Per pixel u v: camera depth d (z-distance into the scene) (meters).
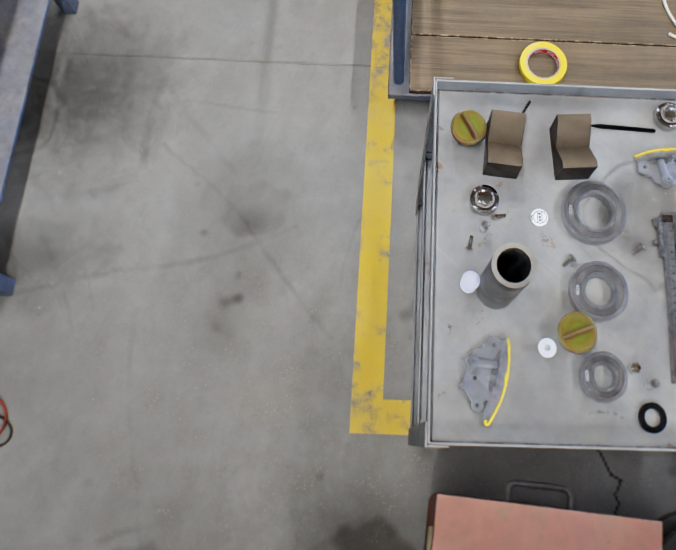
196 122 2.080
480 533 1.317
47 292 1.893
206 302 1.901
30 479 1.736
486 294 1.071
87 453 1.761
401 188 2.036
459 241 1.159
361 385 1.844
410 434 1.543
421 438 1.107
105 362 1.837
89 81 2.109
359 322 1.900
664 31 2.029
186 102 2.100
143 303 1.893
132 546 1.695
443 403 1.071
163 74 2.129
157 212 1.981
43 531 1.698
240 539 1.710
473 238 1.162
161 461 1.762
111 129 2.061
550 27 2.018
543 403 1.077
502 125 1.180
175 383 1.827
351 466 1.777
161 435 1.783
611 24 2.030
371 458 1.785
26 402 1.796
